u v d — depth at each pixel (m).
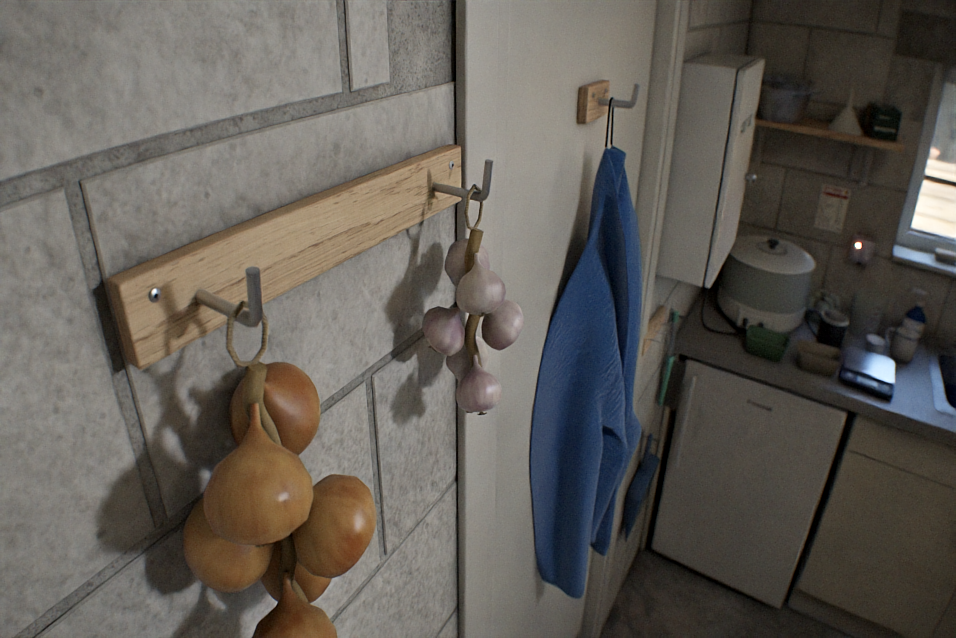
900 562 1.773
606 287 1.016
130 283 0.320
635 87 0.898
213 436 0.418
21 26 0.256
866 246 2.006
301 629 0.383
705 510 2.157
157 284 0.334
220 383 0.414
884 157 1.911
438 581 0.802
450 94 0.574
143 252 0.342
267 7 0.376
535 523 1.204
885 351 1.901
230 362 0.417
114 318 0.336
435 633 0.834
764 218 2.237
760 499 2.005
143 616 0.395
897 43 1.770
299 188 0.436
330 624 0.406
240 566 0.374
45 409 0.309
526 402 1.017
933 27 1.685
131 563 0.380
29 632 0.324
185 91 0.341
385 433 0.609
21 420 0.298
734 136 1.272
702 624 2.119
